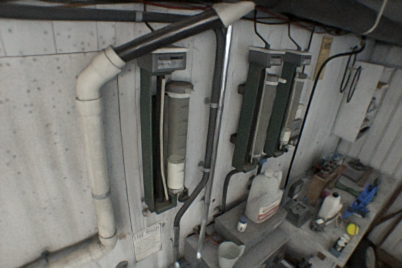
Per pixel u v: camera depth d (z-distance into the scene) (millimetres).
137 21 523
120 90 628
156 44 447
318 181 1527
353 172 2019
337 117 1947
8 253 599
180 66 543
